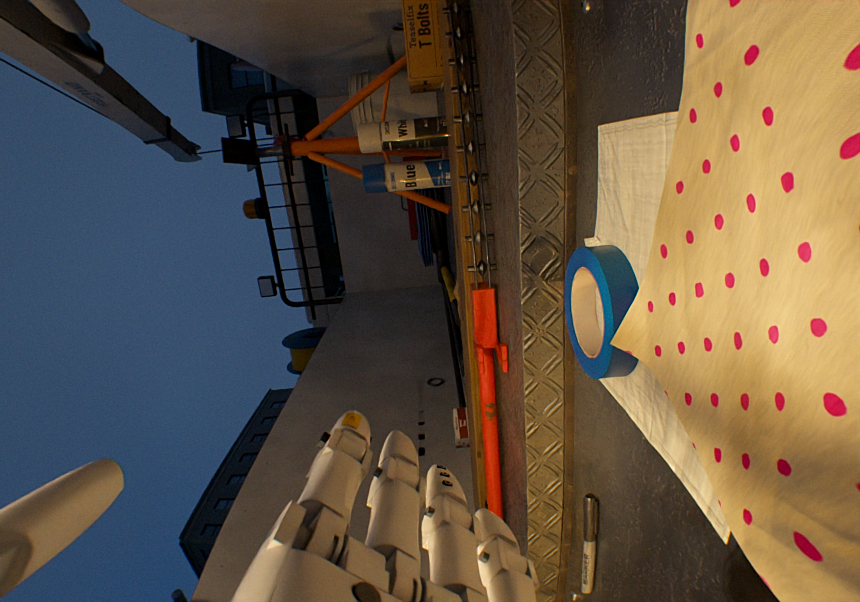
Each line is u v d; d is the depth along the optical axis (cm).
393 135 100.4
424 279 331.4
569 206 48.2
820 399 16.3
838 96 14.9
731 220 22.5
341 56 184.0
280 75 207.3
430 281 332.0
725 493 23.5
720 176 22.9
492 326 69.1
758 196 19.8
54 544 7.9
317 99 293.1
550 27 42.9
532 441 57.0
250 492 132.7
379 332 249.5
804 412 17.2
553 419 56.1
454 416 126.5
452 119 78.1
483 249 80.7
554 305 51.6
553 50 43.6
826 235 15.5
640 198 33.2
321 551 8.8
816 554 17.6
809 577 18.2
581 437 53.1
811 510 17.3
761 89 17.8
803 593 18.7
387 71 135.8
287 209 323.5
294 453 150.2
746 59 18.5
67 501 8.2
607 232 39.8
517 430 62.4
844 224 14.6
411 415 165.7
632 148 33.6
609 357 35.7
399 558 10.0
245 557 107.6
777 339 19.2
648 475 35.6
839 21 15.2
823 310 15.9
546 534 61.7
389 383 191.0
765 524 19.7
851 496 15.9
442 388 182.7
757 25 17.7
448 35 68.8
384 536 10.6
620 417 40.9
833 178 14.7
